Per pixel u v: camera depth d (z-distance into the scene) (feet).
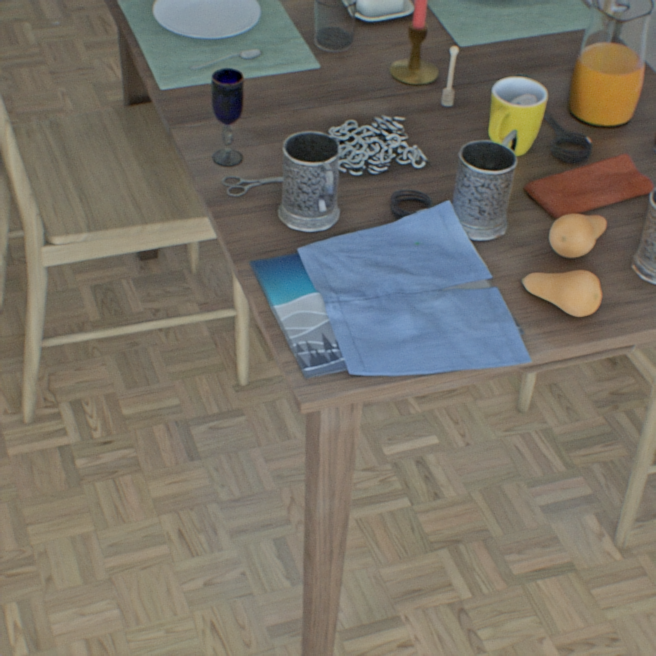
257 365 10.360
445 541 9.211
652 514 9.476
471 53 8.914
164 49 8.758
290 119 8.274
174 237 9.209
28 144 9.628
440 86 8.615
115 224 9.029
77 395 10.045
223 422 9.912
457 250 7.404
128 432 9.799
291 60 8.738
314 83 8.574
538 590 8.957
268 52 8.793
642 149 8.205
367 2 9.082
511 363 6.793
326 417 6.930
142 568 8.935
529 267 7.356
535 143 8.206
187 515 9.270
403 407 10.107
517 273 7.315
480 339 6.893
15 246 11.246
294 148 7.469
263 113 8.307
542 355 6.879
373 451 9.773
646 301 7.195
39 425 9.812
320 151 7.508
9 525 9.147
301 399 6.552
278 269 7.233
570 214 7.351
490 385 10.320
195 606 8.737
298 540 9.157
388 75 8.681
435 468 9.683
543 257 7.423
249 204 7.646
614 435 10.003
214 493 9.421
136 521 9.214
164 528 9.181
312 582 7.761
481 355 6.819
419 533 9.250
